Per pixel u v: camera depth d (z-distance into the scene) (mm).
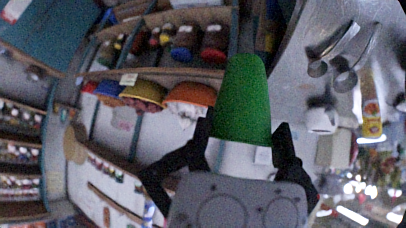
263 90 125
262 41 554
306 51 140
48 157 732
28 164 489
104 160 602
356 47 69
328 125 237
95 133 884
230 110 123
